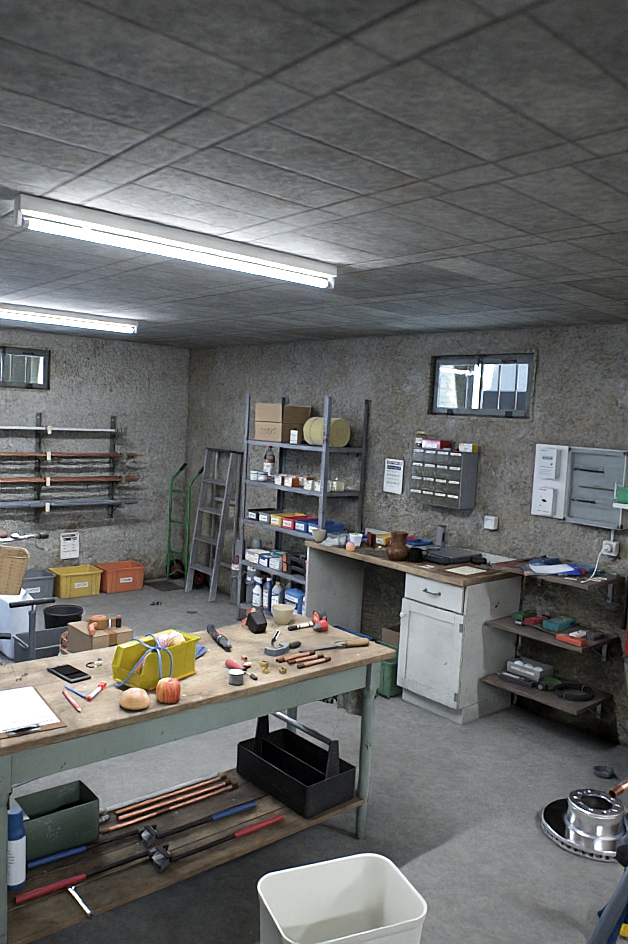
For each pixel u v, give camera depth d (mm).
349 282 3210
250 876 2665
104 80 1305
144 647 2469
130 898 2251
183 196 2021
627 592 3811
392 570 5240
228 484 6504
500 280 2970
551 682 4120
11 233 2568
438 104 1338
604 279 2820
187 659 2486
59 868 2362
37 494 6391
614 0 966
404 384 5139
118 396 6820
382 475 5305
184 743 3719
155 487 7164
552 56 1132
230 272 3121
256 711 2531
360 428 5464
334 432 5293
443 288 3227
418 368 5038
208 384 7033
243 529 5961
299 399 6003
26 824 2362
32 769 2020
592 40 1075
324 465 5161
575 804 3022
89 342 6596
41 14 1082
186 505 7348
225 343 6511
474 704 4190
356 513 5507
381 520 5312
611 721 3987
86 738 2120
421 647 4284
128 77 1289
